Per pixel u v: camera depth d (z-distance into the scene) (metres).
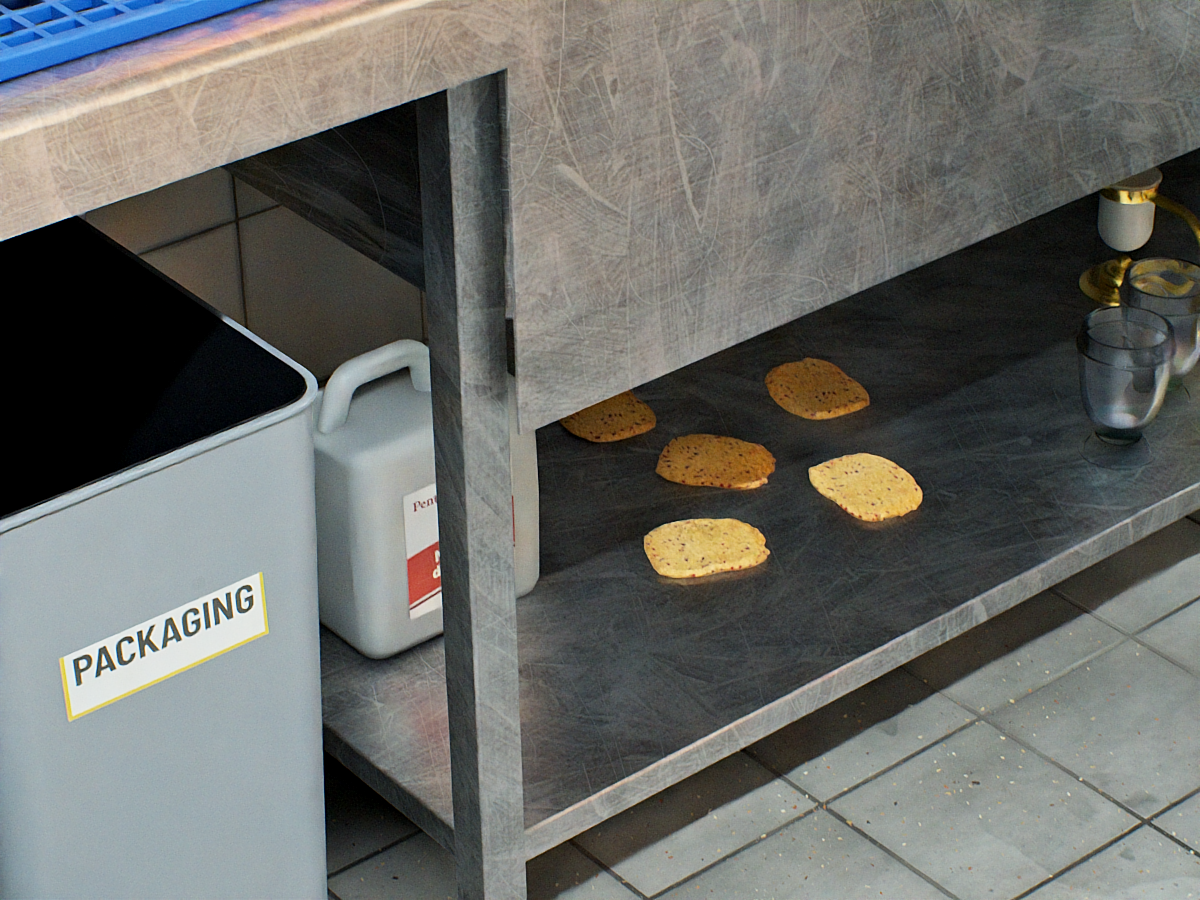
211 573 2.000
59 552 1.905
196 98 1.741
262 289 2.756
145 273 2.154
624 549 2.591
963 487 2.670
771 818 2.586
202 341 2.117
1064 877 2.512
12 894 2.028
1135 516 2.626
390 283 2.856
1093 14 2.259
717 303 2.117
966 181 2.242
